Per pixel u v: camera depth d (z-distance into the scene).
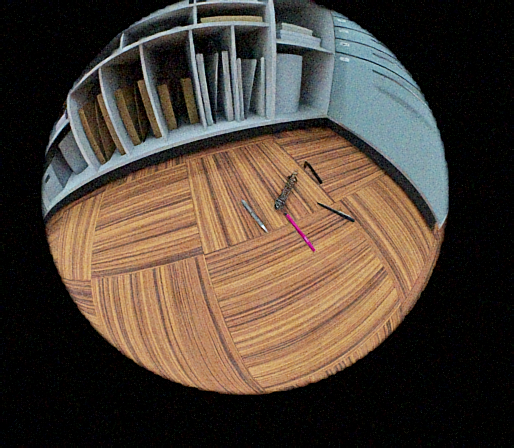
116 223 0.467
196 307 0.302
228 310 0.299
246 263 0.378
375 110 0.483
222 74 0.571
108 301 0.270
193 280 0.349
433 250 0.258
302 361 0.190
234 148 0.738
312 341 0.227
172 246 0.413
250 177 0.593
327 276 0.335
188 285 0.339
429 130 0.232
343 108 0.655
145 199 0.542
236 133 0.761
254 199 0.520
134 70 0.659
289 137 0.796
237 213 0.485
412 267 0.274
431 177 0.291
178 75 0.830
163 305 0.298
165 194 0.555
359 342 0.181
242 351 0.227
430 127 0.218
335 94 0.660
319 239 0.408
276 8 0.507
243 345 0.239
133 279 0.336
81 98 0.337
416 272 0.252
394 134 0.437
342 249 0.379
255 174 0.603
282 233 0.430
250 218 0.470
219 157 0.693
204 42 0.715
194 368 0.181
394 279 0.277
